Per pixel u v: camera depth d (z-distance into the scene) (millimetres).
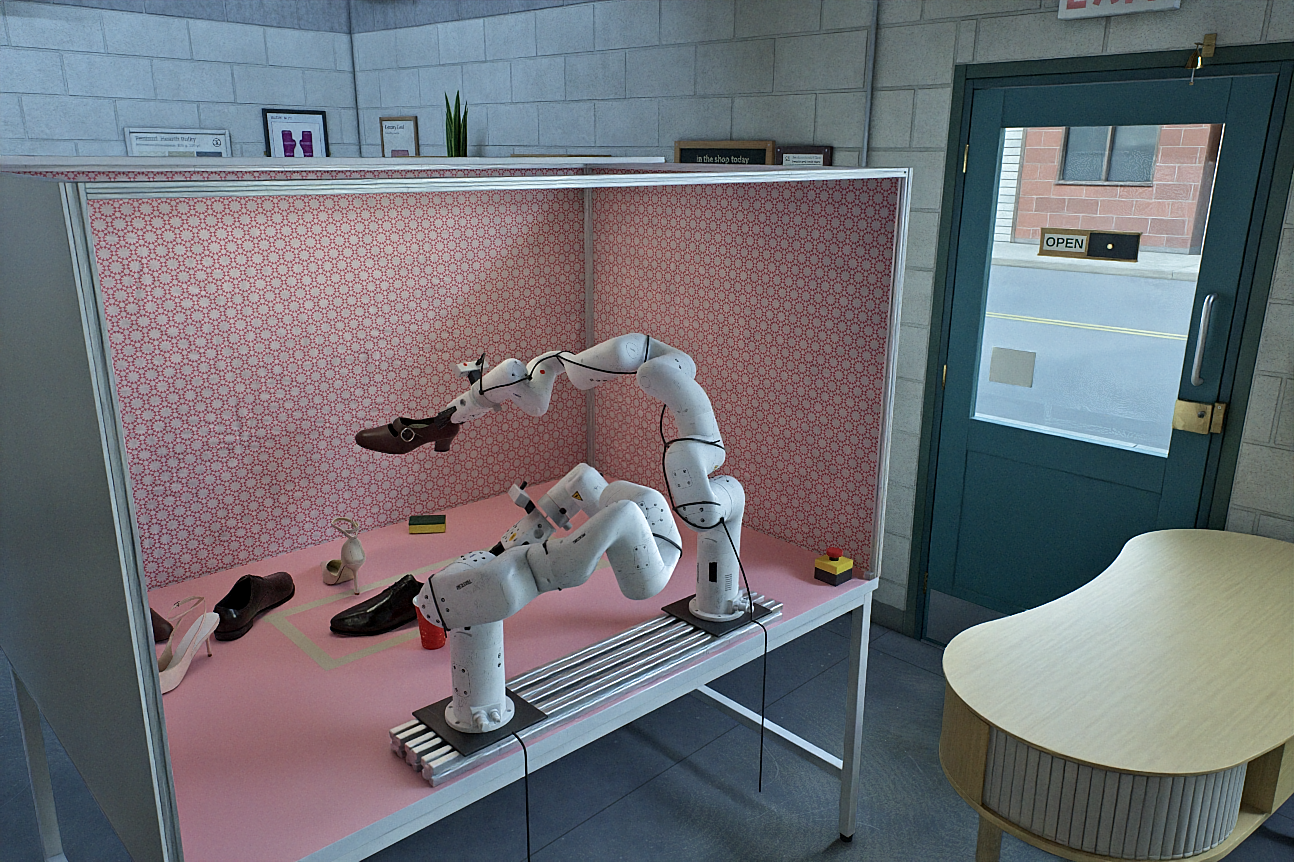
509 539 2026
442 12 5144
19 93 4716
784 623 2274
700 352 2840
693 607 2217
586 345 3191
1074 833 1886
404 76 5496
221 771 1733
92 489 1283
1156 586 2538
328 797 1663
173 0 5095
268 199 2415
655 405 3027
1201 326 2864
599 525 1596
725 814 2831
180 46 5158
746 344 2702
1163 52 2853
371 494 2777
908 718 3310
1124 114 2953
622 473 3210
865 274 2376
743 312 2688
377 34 5598
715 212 2696
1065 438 3265
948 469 3589
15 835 2760
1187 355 2960
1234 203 2801
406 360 2762
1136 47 2898
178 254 2303
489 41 4926
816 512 2630
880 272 2344
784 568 2562
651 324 2971
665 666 2045
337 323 2601
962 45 3251
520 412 3073
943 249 3435
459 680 1757
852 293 2414
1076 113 3046
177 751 1790
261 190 1270
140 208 2230
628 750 3124
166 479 2392
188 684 2008
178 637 2197
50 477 1459
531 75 4757
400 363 2752
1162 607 2423
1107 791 1841
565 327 3123
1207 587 2536
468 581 1605
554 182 1581
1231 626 2333
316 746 1802
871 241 2347
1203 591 2513
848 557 2579
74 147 4912
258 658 2107
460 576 1617
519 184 1535
